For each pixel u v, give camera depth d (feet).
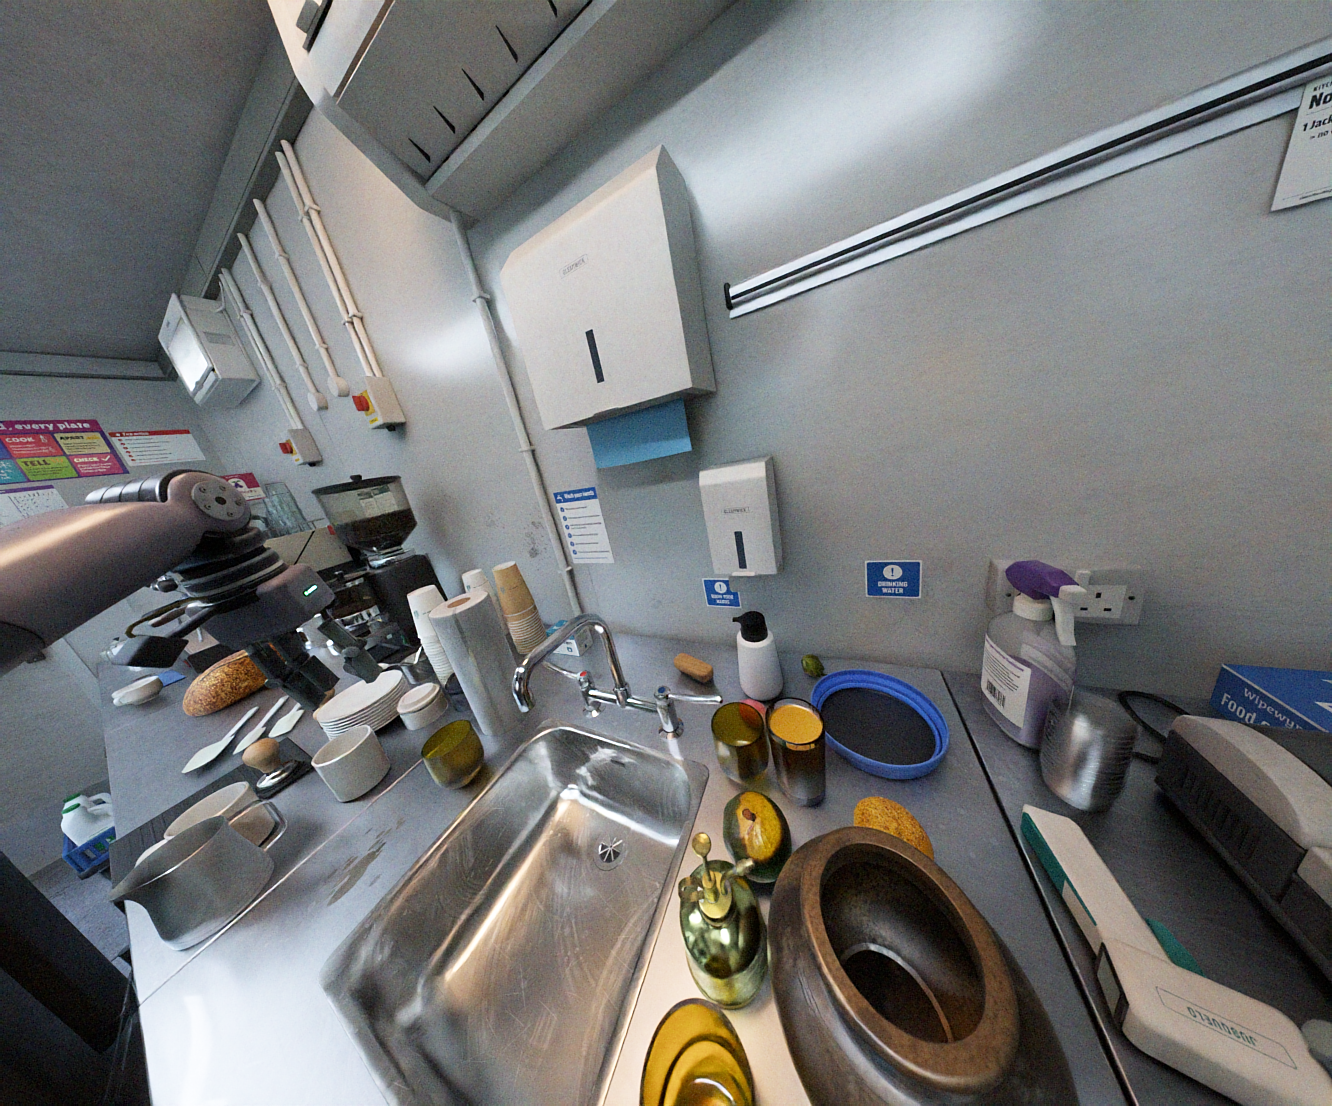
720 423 1.995
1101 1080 0.705
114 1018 2.811
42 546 0.648
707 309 1.814
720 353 1.861
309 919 1.308
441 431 3.199
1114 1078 0.705
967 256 1.327
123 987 3.003
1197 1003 0.697
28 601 0.602
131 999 3.011
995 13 1.105
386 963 1.260
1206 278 1.101
